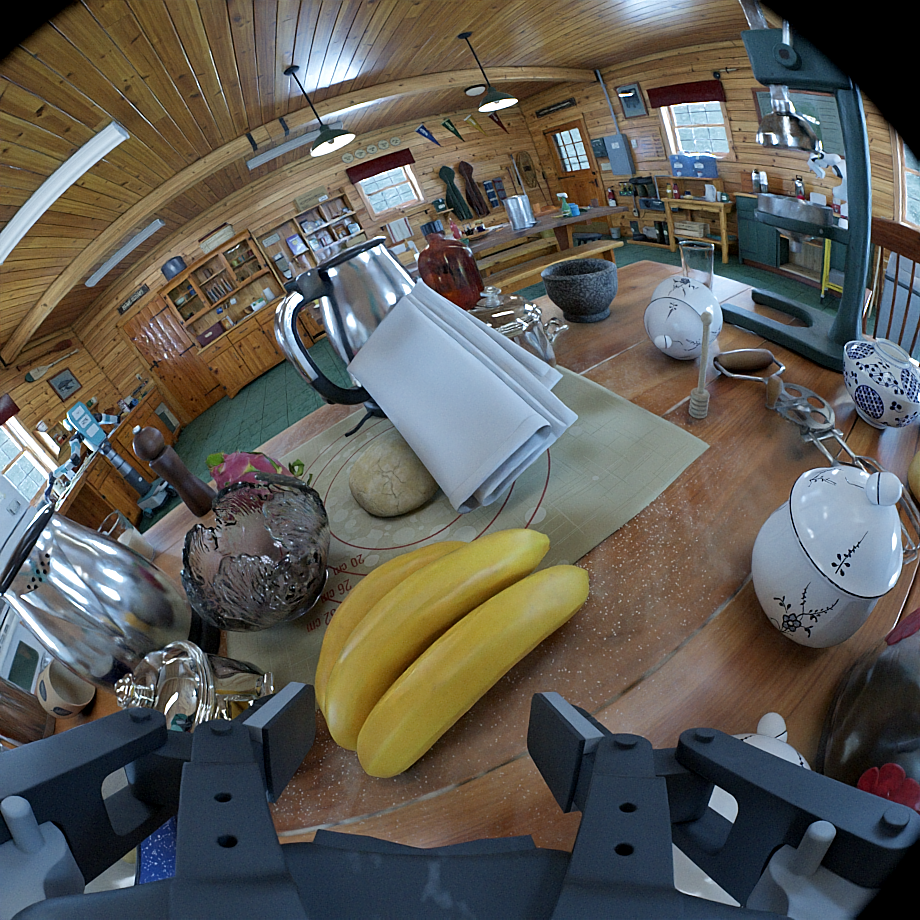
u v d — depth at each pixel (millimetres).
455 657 140
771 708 113
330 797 185
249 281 3952
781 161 1046
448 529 310
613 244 2238
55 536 193
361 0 555
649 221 3298
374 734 136
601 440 307
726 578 179
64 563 190
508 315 308
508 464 263
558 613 161
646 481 258
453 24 950
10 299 1337
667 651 172
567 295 437
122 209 1730
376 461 351
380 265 349
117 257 2536
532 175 4228
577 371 395
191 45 463
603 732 69
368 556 324
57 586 177
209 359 4234
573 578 178
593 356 405
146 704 149
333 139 1605
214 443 3635
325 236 4015
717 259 2469
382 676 158
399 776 184
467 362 278
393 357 340
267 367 4662
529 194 4502
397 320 342
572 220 2095
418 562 211
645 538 228
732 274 2138
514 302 313
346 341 395
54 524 198
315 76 1329
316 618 298
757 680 129
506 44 1307
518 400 251
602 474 282
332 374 3425
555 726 76
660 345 310
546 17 810
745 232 1913
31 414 2338
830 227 127
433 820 157
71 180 819
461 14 819
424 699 132
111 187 1292
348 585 308
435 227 403
